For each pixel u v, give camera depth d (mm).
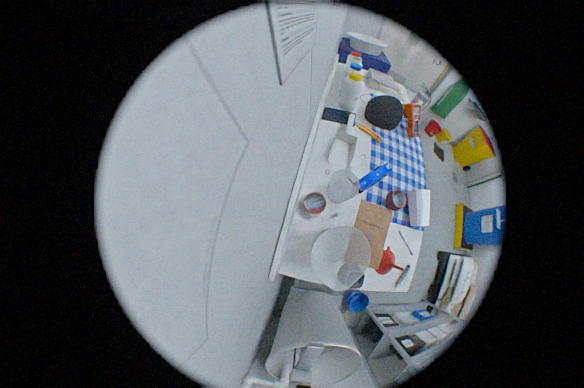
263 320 514
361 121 551
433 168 1411
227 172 89
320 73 311
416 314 880
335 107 569
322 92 495
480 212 795
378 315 966
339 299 936
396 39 746
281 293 1233
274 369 370
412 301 1114
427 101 1019
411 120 452
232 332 145
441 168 1408
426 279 1153
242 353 210
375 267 425
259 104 100
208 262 84
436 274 1147
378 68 620
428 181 1380
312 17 73
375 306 1045
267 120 128
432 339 387
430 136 1487
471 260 690
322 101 483
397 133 536
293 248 466
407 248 445
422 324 587
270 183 206
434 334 438
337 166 512
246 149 110
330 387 320
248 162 122
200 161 60
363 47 507
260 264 261
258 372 403
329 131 542
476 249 910
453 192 1334
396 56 1113
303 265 455
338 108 567
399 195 461
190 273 64
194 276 68
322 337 423
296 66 127
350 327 1092
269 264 362
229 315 135
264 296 396
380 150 519
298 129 282
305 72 180
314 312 646
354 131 540
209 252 85
